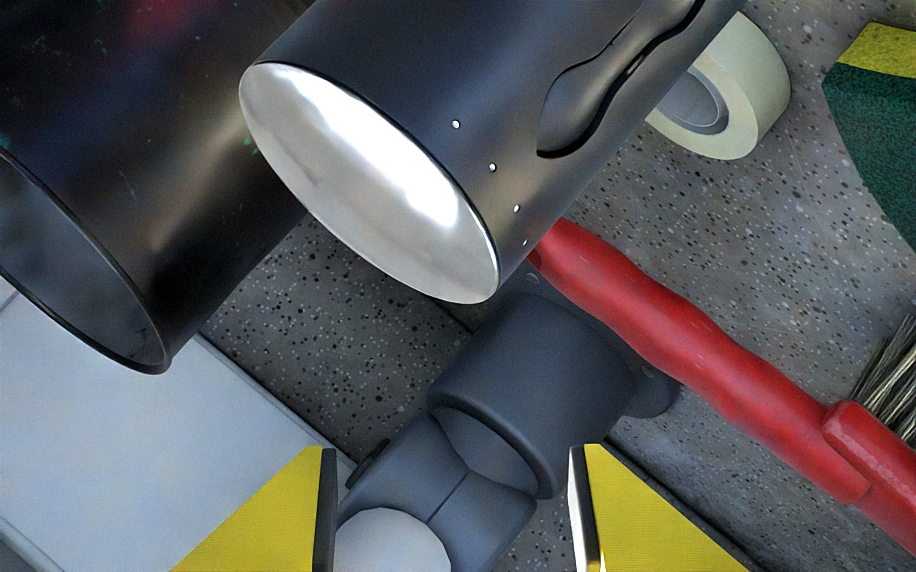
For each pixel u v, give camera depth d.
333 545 0.233
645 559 0.217
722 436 0.754
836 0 0.479
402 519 0.673
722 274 0.644
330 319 0.837
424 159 0.238
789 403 0.548
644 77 0.260
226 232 0.404
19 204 0.468
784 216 0.584
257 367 0.822
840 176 0.544
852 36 0.487
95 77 0.383
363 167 0.249
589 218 0.679
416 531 0.670
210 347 0.798
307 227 0.850
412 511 0.689
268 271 0.839
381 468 0.691
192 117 0.390
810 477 0.557
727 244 0.624
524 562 0.816
